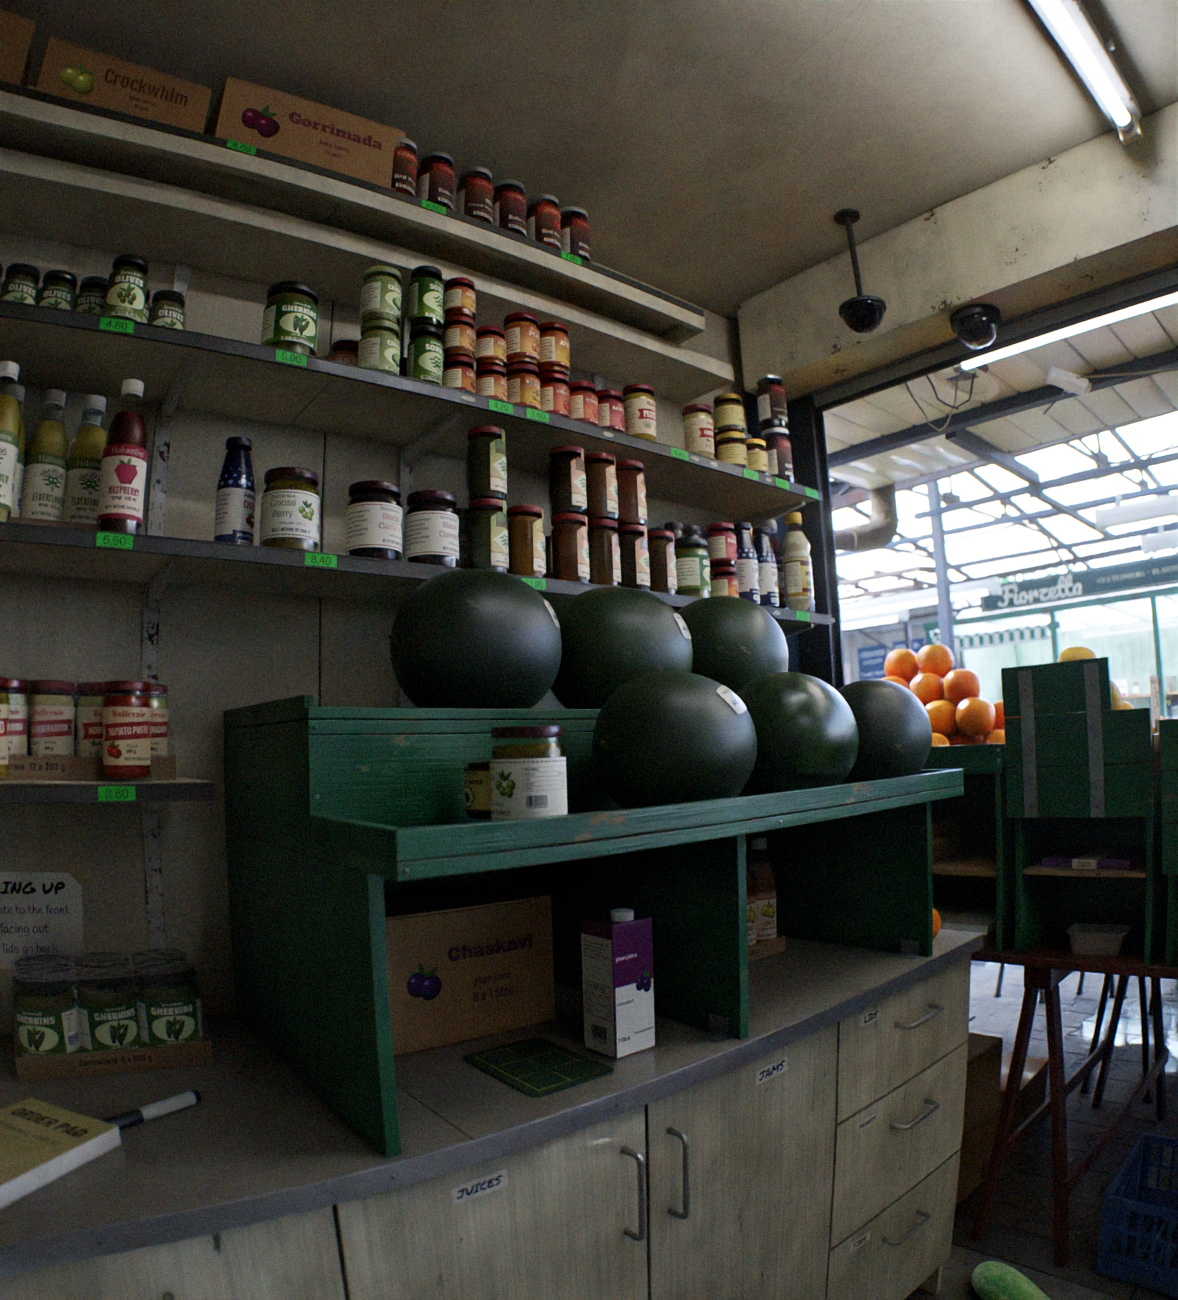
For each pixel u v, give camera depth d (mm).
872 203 1628
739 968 1101
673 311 1663
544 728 909
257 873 1091
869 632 9720
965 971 1540
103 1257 573
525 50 1194
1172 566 6163
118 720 964
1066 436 2538
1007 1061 2327
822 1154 1207
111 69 986
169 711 1218
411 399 1301
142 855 1165
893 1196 1340
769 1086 1136
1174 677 7970
